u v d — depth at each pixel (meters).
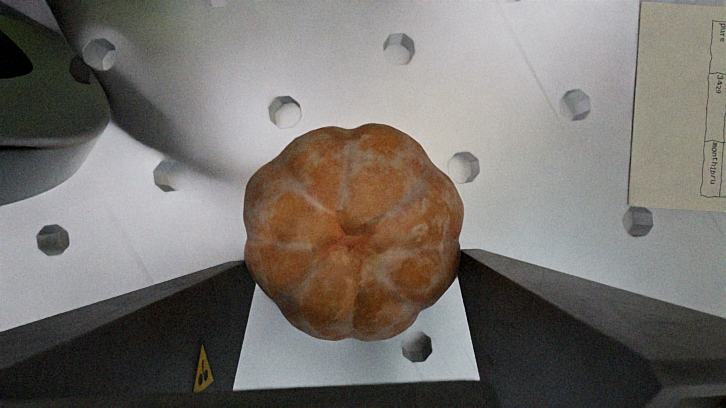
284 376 0.164
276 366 0.163
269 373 0.163
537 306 0.068
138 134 0.160
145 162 0.161
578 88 0.165
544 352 0.066
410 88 0.163
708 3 0.166
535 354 0.070
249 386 0.163
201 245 0.162
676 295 0.168
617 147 0.166
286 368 0.164
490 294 0.097
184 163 0.161
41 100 0.095
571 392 0.057
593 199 0.166
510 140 0.165
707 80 0.166
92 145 0.110
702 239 0.168
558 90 0.165
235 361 0.118
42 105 0.093
